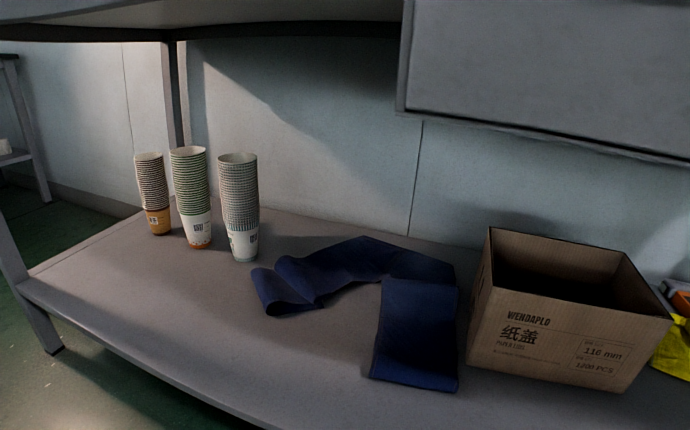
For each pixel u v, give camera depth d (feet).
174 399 2.324
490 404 1.606
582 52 0.559
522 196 2.883
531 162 2.745
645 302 1.591
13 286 2.138
